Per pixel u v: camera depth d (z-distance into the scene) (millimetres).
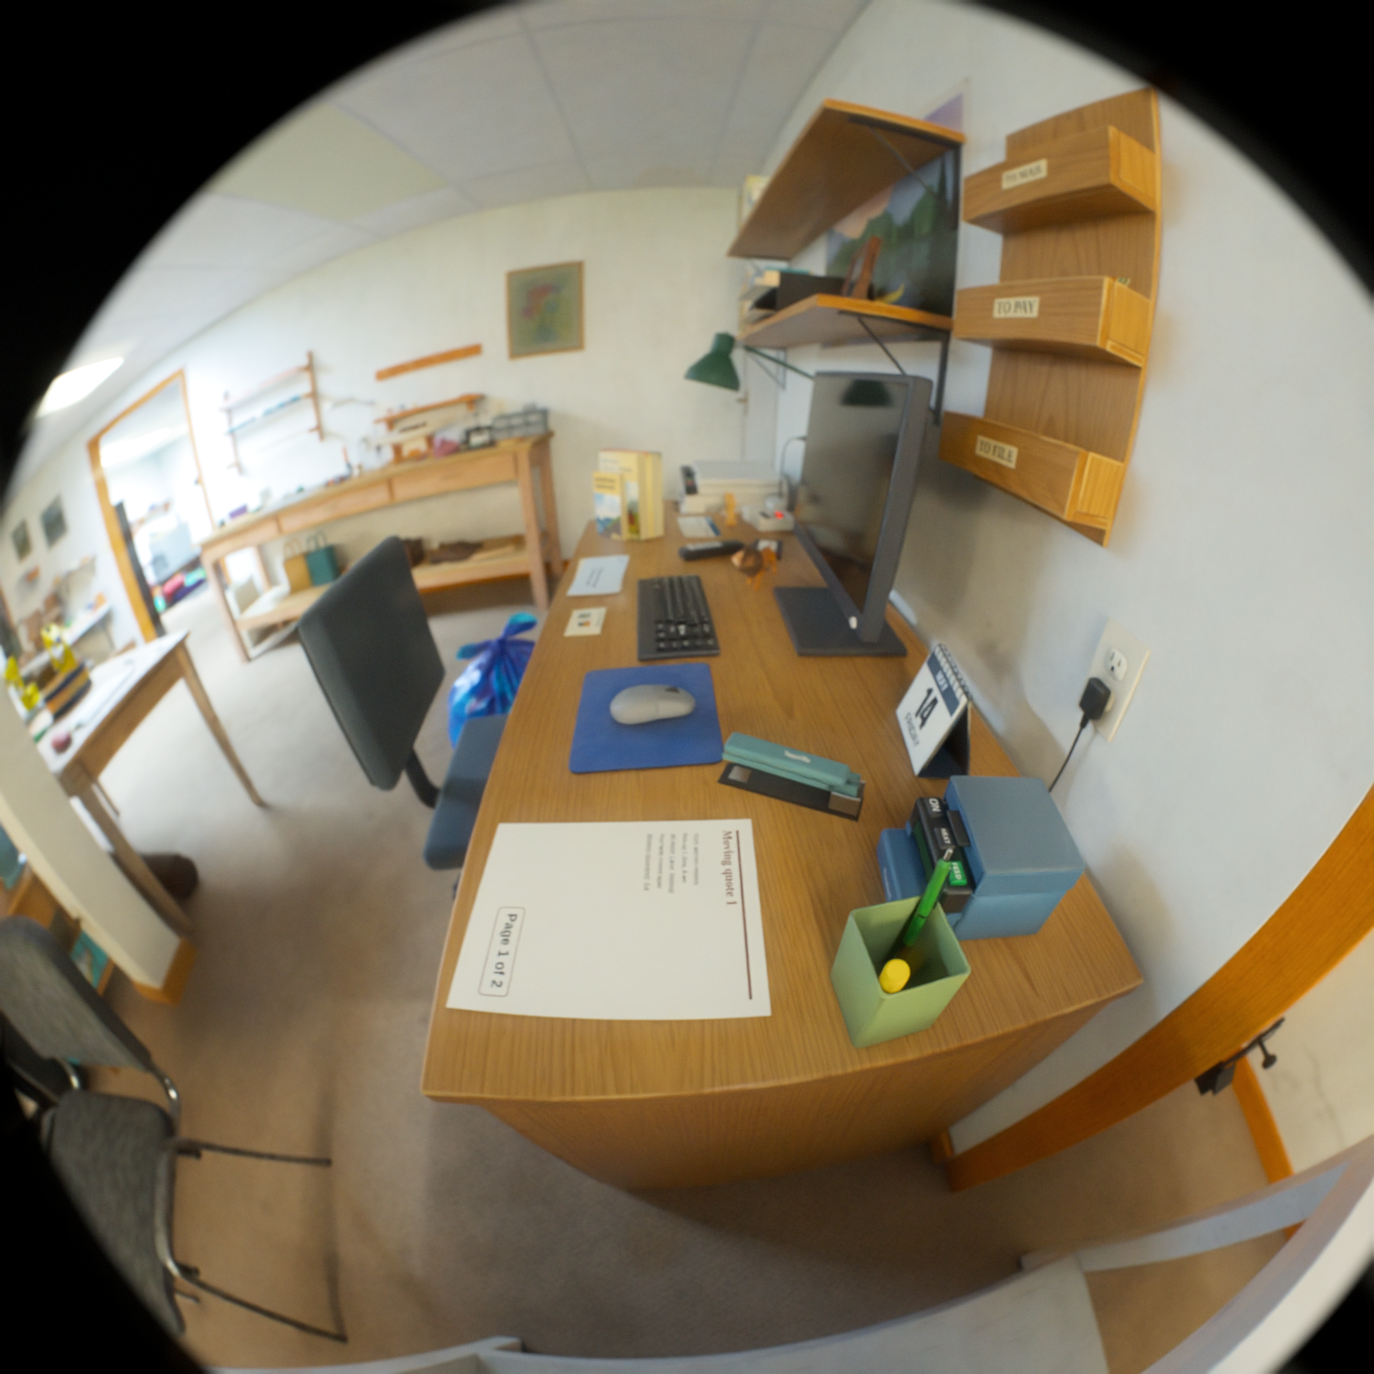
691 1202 820
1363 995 516
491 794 580
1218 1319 120
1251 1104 767
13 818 370
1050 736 593
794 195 729
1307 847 244
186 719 1983
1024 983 417
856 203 737
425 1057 350
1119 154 159
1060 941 447
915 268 651
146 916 838
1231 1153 718
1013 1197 787
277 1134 744
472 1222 730
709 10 343
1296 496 208
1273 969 269
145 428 2369
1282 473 214
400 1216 700
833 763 561
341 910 1248
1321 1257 86
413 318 1874
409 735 889
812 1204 819
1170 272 227
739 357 2407
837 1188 842
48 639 691
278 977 1051
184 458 4177
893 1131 682
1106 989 403
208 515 2136
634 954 439
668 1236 765
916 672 808
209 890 1210
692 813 569
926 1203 804
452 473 2084
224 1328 311
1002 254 431
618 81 662
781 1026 396
